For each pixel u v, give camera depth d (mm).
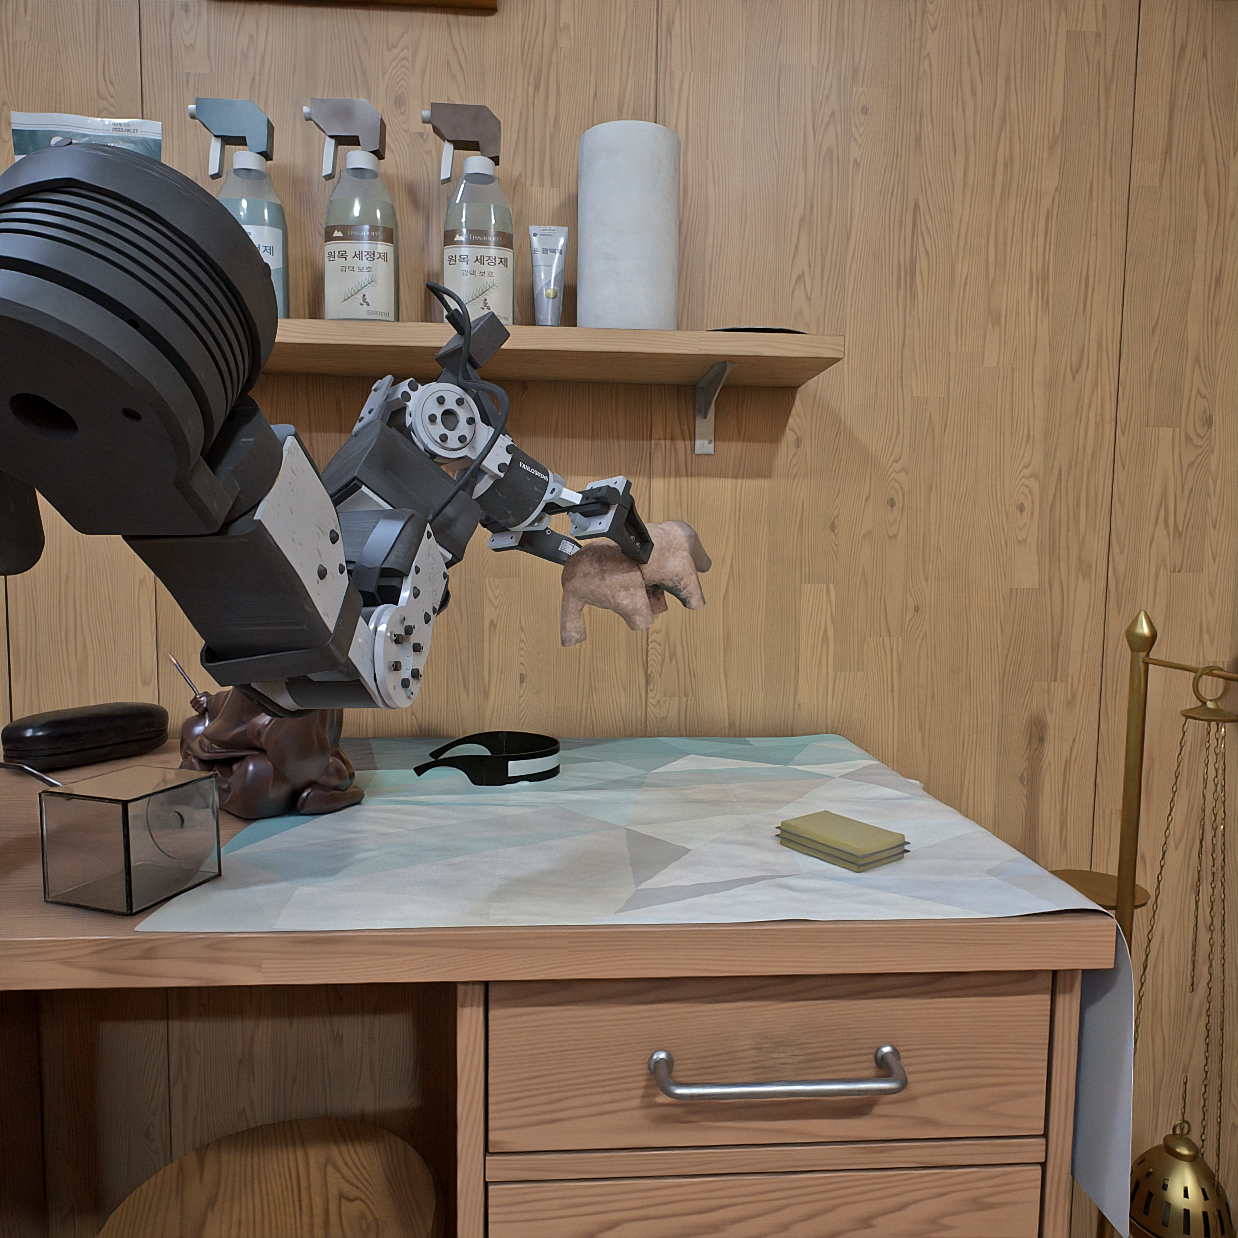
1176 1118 1248
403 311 1091
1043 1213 649
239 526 373
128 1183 1155
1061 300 1145
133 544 380
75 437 313
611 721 1149
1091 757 1197
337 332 915
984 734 1184
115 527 353
